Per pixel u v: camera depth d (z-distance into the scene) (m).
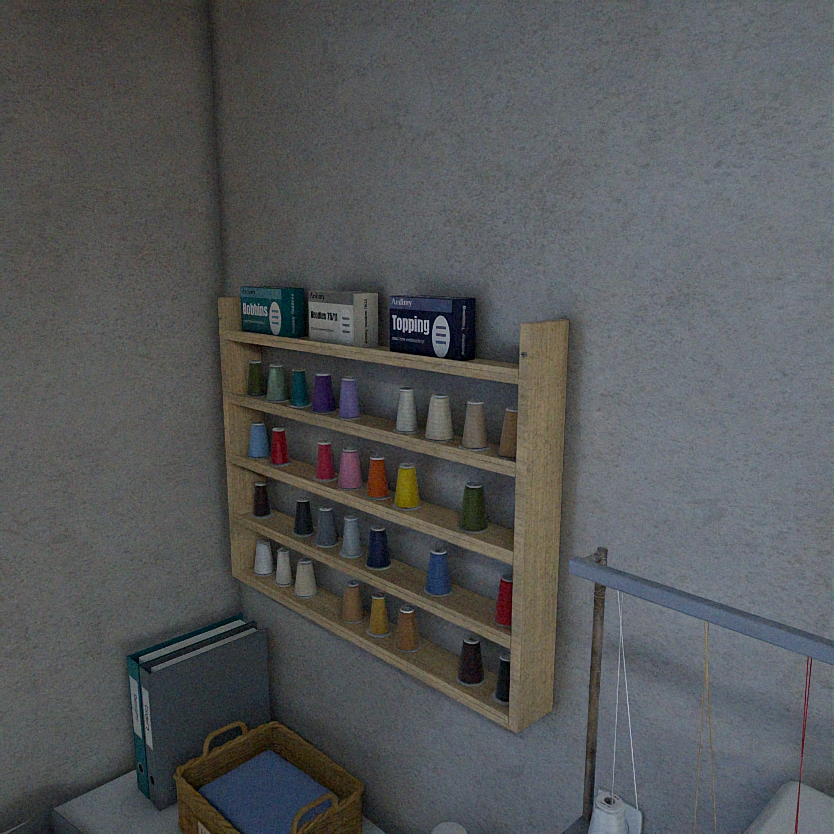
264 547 1.581
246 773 1.490
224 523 1.725
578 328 1.016
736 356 0.872
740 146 0.835
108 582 1.553
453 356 1.102
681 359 0.920
